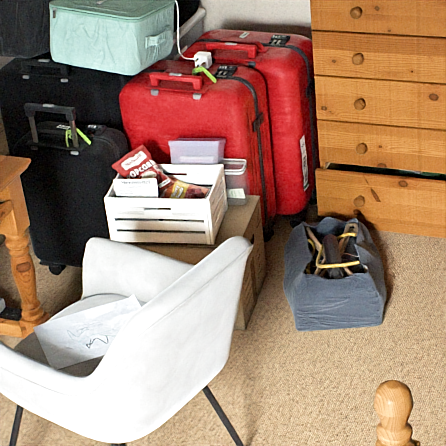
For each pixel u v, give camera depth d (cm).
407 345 366.9
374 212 413.8
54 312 399.6
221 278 271.6
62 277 417.6
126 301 315.1
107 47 385.2
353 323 376.0
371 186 408.7
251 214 381.5
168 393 277.1
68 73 400.7
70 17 386.0
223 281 273.4
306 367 362.2
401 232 421.5
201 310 270.6
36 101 409.5
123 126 399.9
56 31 389.8
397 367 358.2
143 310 255.6
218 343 288.0
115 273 317.4
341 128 407.2
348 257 396.7
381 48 386.4
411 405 217.4
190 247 368.9
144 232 370.5
